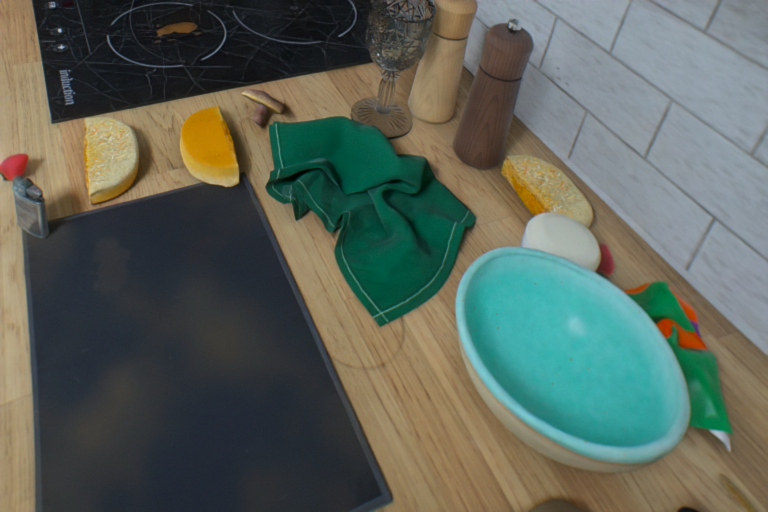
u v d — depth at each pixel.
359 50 0.922
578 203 0.684
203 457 0.479
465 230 0.673
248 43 0.914
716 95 0.598
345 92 0.846
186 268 0.605
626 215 0.705
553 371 0.548
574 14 0.732
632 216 0.699
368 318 0.582
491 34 0.687
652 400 0.504
